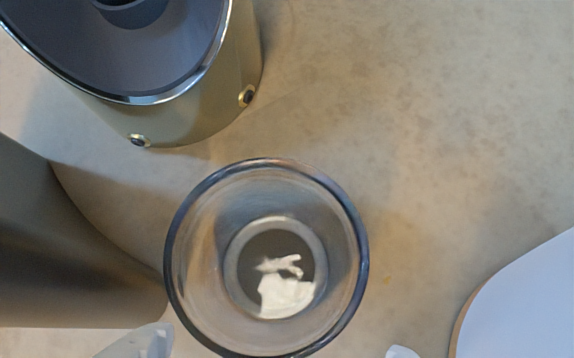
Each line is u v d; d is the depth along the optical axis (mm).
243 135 200
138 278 156
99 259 132
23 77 220
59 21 157
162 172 199
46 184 182
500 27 203
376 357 170
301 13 215
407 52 204
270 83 206
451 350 155
